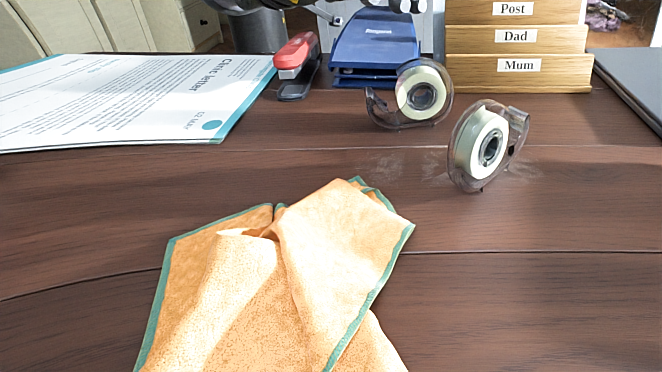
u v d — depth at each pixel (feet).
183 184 1.145
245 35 3.556
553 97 1.629
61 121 1.410
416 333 0.776
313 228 0.933
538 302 0.837
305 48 1.657
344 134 1.367
